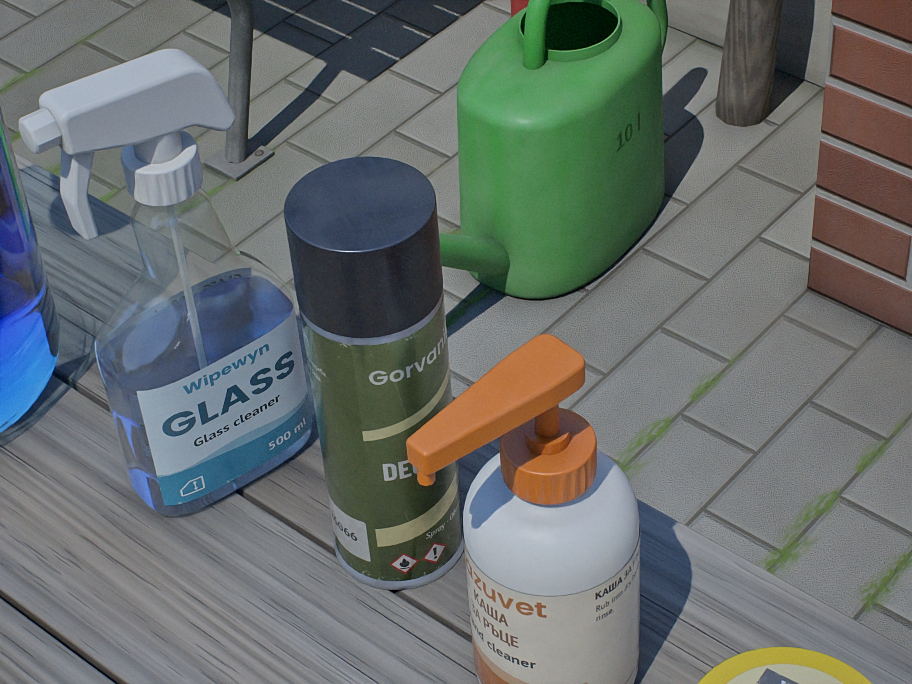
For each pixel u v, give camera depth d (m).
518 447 0.774
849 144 2.044
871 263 2.123
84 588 0.933
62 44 2.693
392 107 2.534
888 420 2.060
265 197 2.410
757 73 2.392
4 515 0.972
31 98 2.601
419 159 2.448
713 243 2.292
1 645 0.910
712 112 2.483
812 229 2.156
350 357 0.817
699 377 2.126
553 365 0.743
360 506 0.884
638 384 2.124
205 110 0.844
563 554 0.775
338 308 0.798
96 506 0.972
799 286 2.226
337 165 0.817
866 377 2.110
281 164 2.458
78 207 0.834
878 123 2.000
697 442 2.054
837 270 2.165
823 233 2.147
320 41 2.658
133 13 2.740
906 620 1.862
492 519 0.785
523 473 0.766
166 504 0.951
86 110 0.804
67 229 1.138
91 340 1.065
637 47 2.144
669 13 2.615
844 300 2.185
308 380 1.030
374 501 0.878
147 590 0.929
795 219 2.315
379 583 0.918
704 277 2.248
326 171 0.815
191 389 0.909
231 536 0.952
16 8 2.769
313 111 2.538
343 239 0.781
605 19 2.283
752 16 2.324
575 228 2.178
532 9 2.074
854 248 2.127
